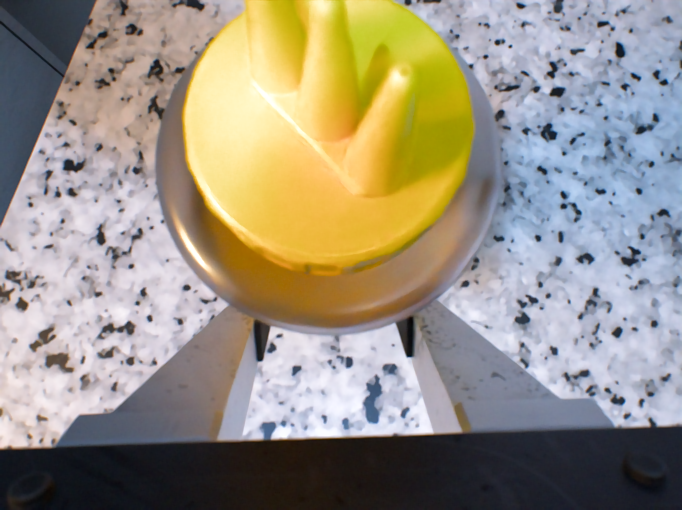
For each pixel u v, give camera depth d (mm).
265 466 84
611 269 300
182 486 80
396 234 75
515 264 299
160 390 121
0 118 830
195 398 118
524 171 306
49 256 294
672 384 293
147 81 307
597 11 318
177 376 127
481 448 87
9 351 288
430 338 146
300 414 287
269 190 75
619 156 308
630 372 293
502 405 108
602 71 314
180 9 313
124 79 307
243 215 75
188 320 292
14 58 819
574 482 80
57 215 297
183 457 86
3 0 1137
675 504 75
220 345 144
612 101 312
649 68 315
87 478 82
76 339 289
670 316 298
